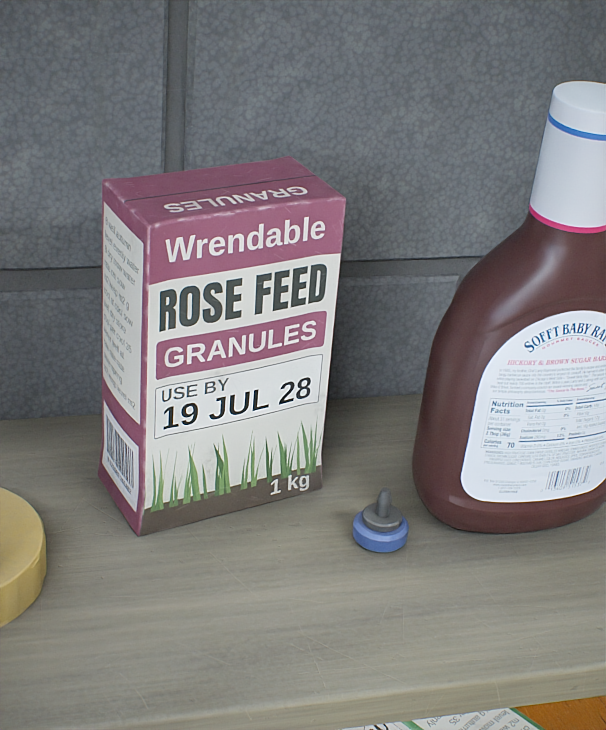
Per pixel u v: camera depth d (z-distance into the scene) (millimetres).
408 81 704
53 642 588
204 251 597
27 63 650
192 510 668
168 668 579
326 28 678
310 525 679
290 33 675
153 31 657
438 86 710
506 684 593
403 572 651
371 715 582
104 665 578
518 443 645
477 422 637
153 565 641
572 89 588
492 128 731
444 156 732
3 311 715
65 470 705
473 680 588
